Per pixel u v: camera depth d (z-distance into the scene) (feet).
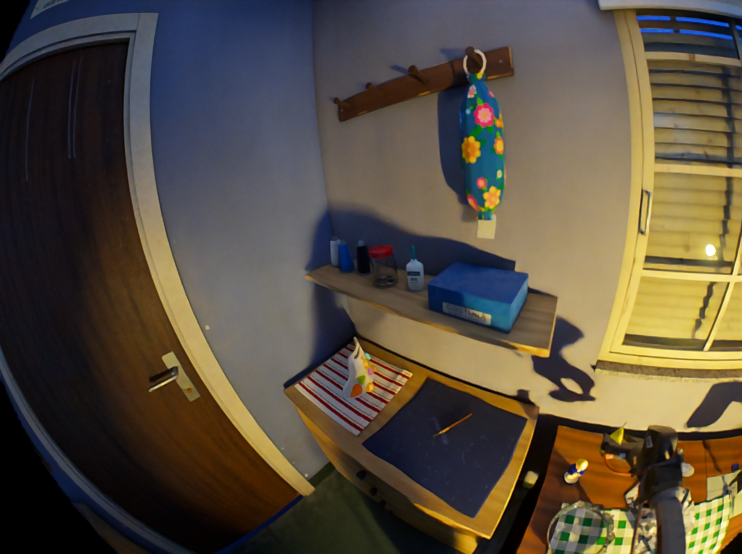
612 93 1.187
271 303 2.490
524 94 1.527
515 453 1.536
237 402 1.960
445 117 1.923
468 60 1.629
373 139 2.421
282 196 2.589
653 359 1.354
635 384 1.410
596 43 1.138
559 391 1.866
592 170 1.399
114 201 1.153
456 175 2.004
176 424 1.362
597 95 1.249
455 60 1.684
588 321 1.613
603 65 1.163
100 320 0.961
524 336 1.375
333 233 3.232
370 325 3.300
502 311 1.415
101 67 0.786
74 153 0.753
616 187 1.328
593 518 0.772
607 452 0.957
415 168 2.218
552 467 1.374
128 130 1.154
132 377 1.115
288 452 2.417
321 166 3.019
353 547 1.668
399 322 2.905
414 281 2.105
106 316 1.023
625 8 0.907
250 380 2.172
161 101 1.363
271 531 1.633
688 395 1.081
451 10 1.611
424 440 1.811
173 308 1.550
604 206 1.403
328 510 2.269
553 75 1.374
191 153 1.699
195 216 1.785
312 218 2.957
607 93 1.206
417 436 1.860
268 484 2.074
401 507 1.685
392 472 1.497
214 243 1.954
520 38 1.412
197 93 1.641
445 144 1.988
